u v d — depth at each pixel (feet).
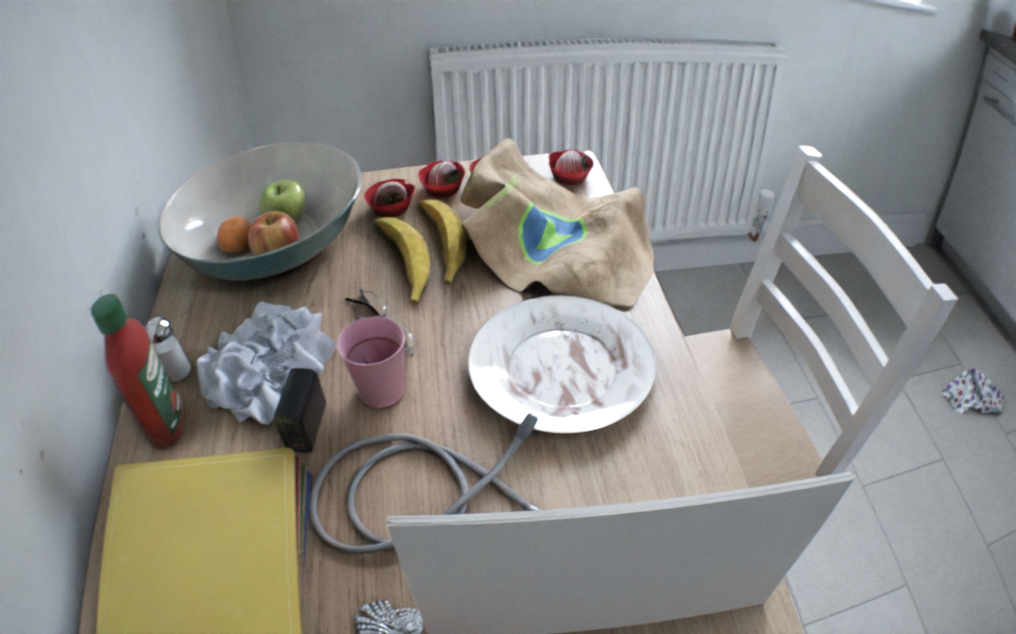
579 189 3.340
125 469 1.979
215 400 2.231
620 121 5.252
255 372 2.340
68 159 2.112
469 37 4.855
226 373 2.301
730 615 1.695
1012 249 5.442
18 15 1.614
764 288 3.589
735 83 5.147
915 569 4.044
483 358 2.413
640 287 2.764
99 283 2.372
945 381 5.445
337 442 2.200
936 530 4.268
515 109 5.072
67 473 1.903
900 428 5.080
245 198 3.180
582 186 3.361
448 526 1.223
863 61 5.354
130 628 1.538
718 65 5.017
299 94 4.930
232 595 1.669
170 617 1.588
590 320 2.566
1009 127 5.160
